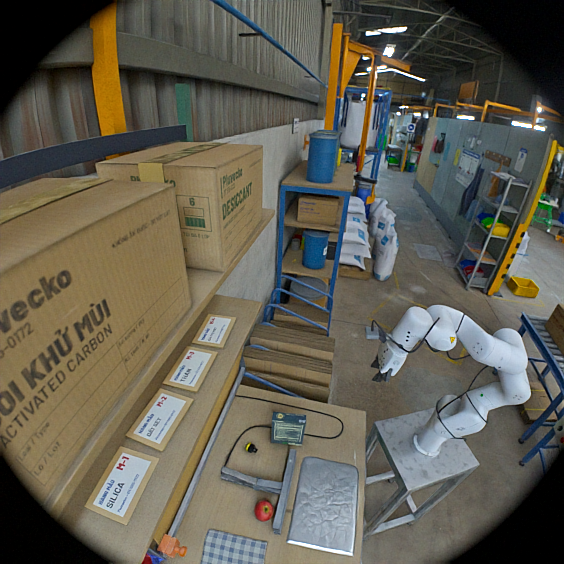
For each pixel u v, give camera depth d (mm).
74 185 340
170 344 393
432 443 1105
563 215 7059
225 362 849
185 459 603
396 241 3741
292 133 2383
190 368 815
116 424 295
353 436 1235
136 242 303
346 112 6326
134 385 328
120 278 287
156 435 638
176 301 407
